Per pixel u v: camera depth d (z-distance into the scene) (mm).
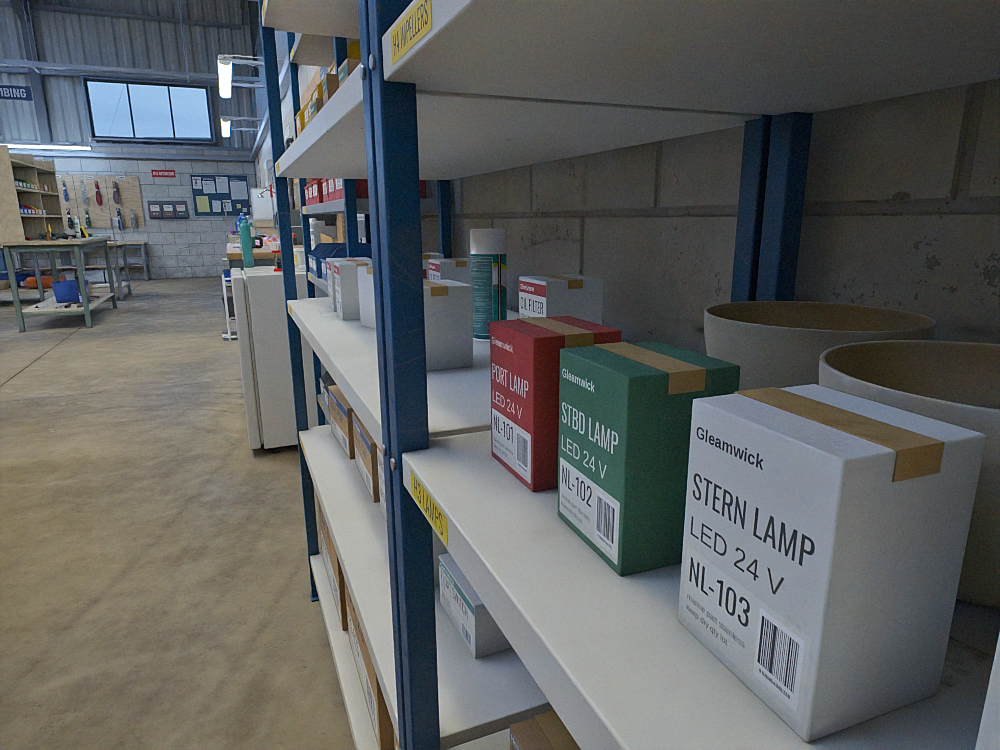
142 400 3939
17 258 10956
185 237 12217
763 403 289
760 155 699
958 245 577
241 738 1362
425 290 841
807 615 244
